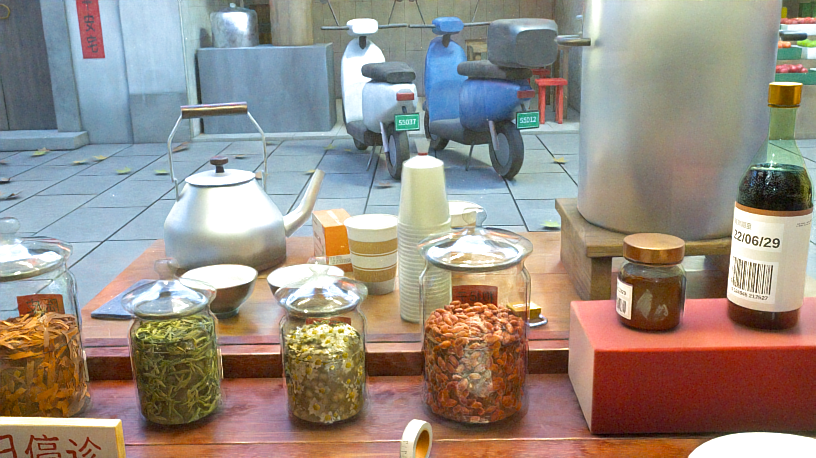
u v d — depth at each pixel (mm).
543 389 980
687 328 894
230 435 894
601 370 854
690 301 972
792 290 861
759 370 850
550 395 964
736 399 860
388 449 858
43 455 815
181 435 897
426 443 834
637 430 872
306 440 880
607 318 928
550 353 1017
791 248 847
